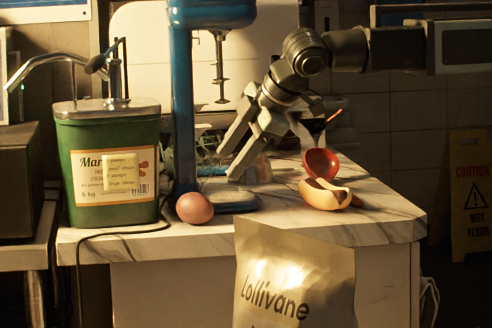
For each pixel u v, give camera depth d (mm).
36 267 1922
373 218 1957
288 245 875
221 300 1935
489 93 5332
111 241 1871
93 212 1944
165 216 2040
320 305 827
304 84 1793
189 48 2018
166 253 1888
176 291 1922
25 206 1934
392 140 5304
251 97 1827
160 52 2601
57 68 2570
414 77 5267
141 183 1955
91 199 1938
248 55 2631
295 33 1774
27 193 1930
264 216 2009
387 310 1981
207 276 1925
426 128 5317
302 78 1784
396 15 5054
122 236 1887
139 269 1906
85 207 1941
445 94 5302
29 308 1956
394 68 1795
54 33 2555
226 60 2626
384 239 1937
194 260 1917
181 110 2033
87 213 1943
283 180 2366
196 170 2065
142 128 1935
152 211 1978
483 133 5106
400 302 1982
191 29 1995
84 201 1938
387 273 1969
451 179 5052
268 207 2088
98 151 1922
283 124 1803
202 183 2253
